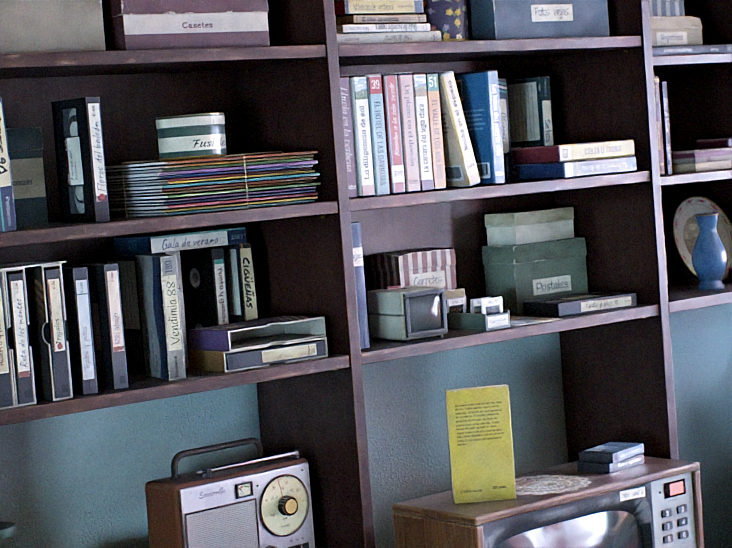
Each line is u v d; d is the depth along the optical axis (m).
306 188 2.920
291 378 3.091
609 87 3.461
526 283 3.429
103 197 2.740
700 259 3.593
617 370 3.519
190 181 2.793
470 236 3.465
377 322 3.131
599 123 3.490
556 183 3.249
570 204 3.572
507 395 3.039
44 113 2.898
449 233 3.432
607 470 3.216
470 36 3.248
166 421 3.067
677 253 3.829
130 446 3.023
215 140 2.859
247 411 3.170
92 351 2.696
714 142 3.675
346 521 3.011
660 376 3.434
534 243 3.437
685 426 3.872
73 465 2.956
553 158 3.282
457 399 3.032
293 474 2.961
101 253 2.964
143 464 3.039
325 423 3.029
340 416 2.995
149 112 3.019
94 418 2.980
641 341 3.462
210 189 2.824
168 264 2.780
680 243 3.729
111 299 2.720
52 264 2.647
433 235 3.407
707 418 3.916
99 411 2.986
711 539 3.926
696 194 3.865
